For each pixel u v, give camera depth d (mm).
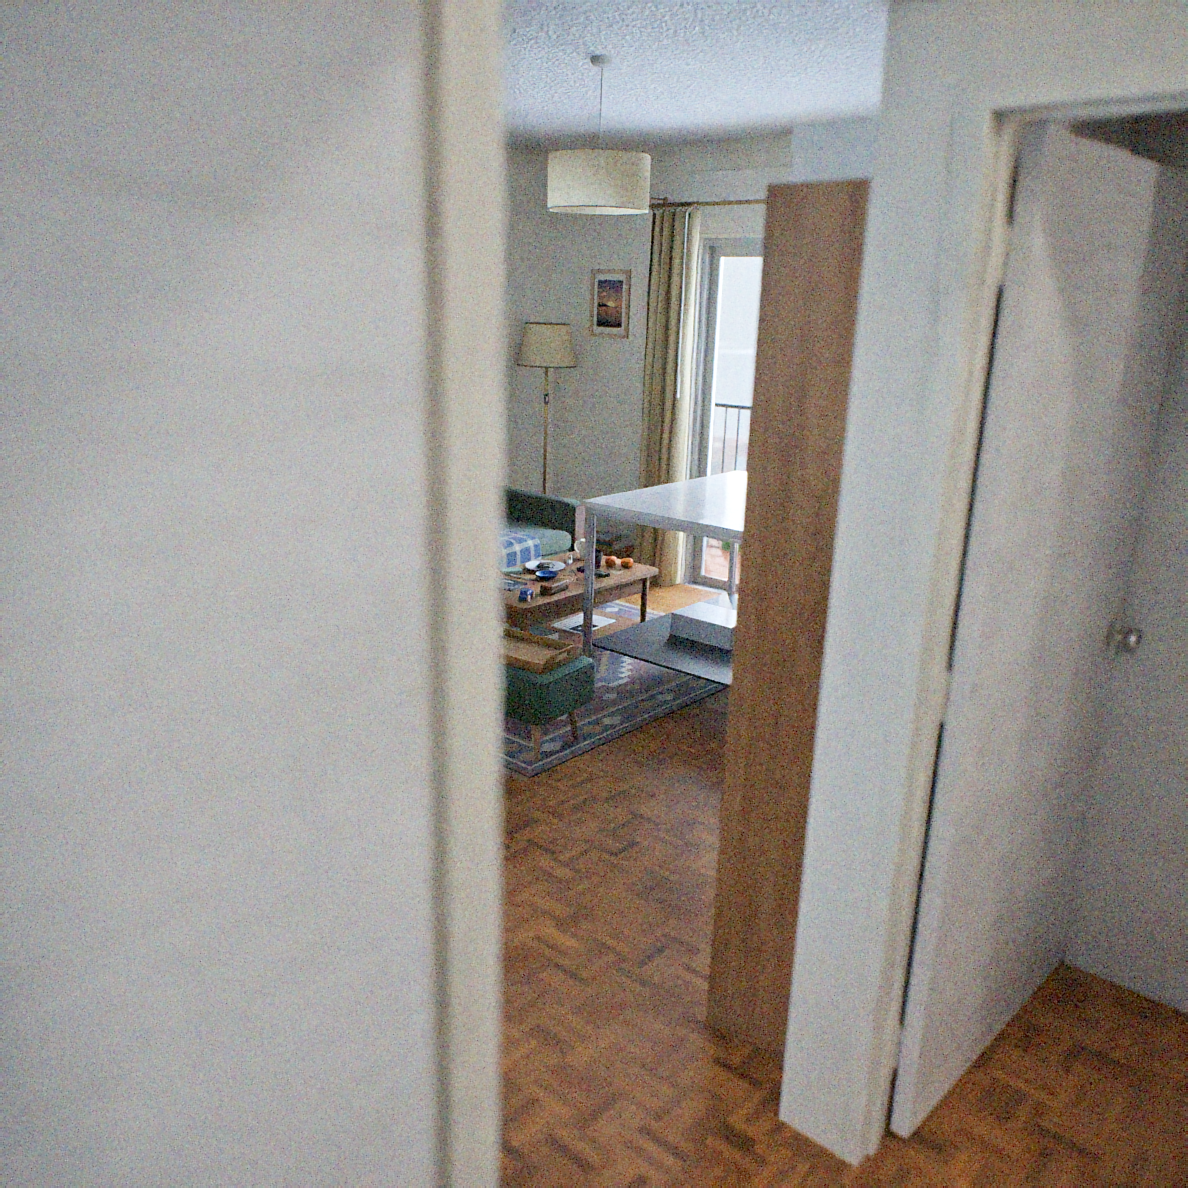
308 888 794
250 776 730
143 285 601
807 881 2082
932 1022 2157
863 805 1962
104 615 621
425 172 807
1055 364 1877
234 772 718
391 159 724
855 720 1939
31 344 558
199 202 618
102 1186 698
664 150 6007
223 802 716
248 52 624
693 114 4998
